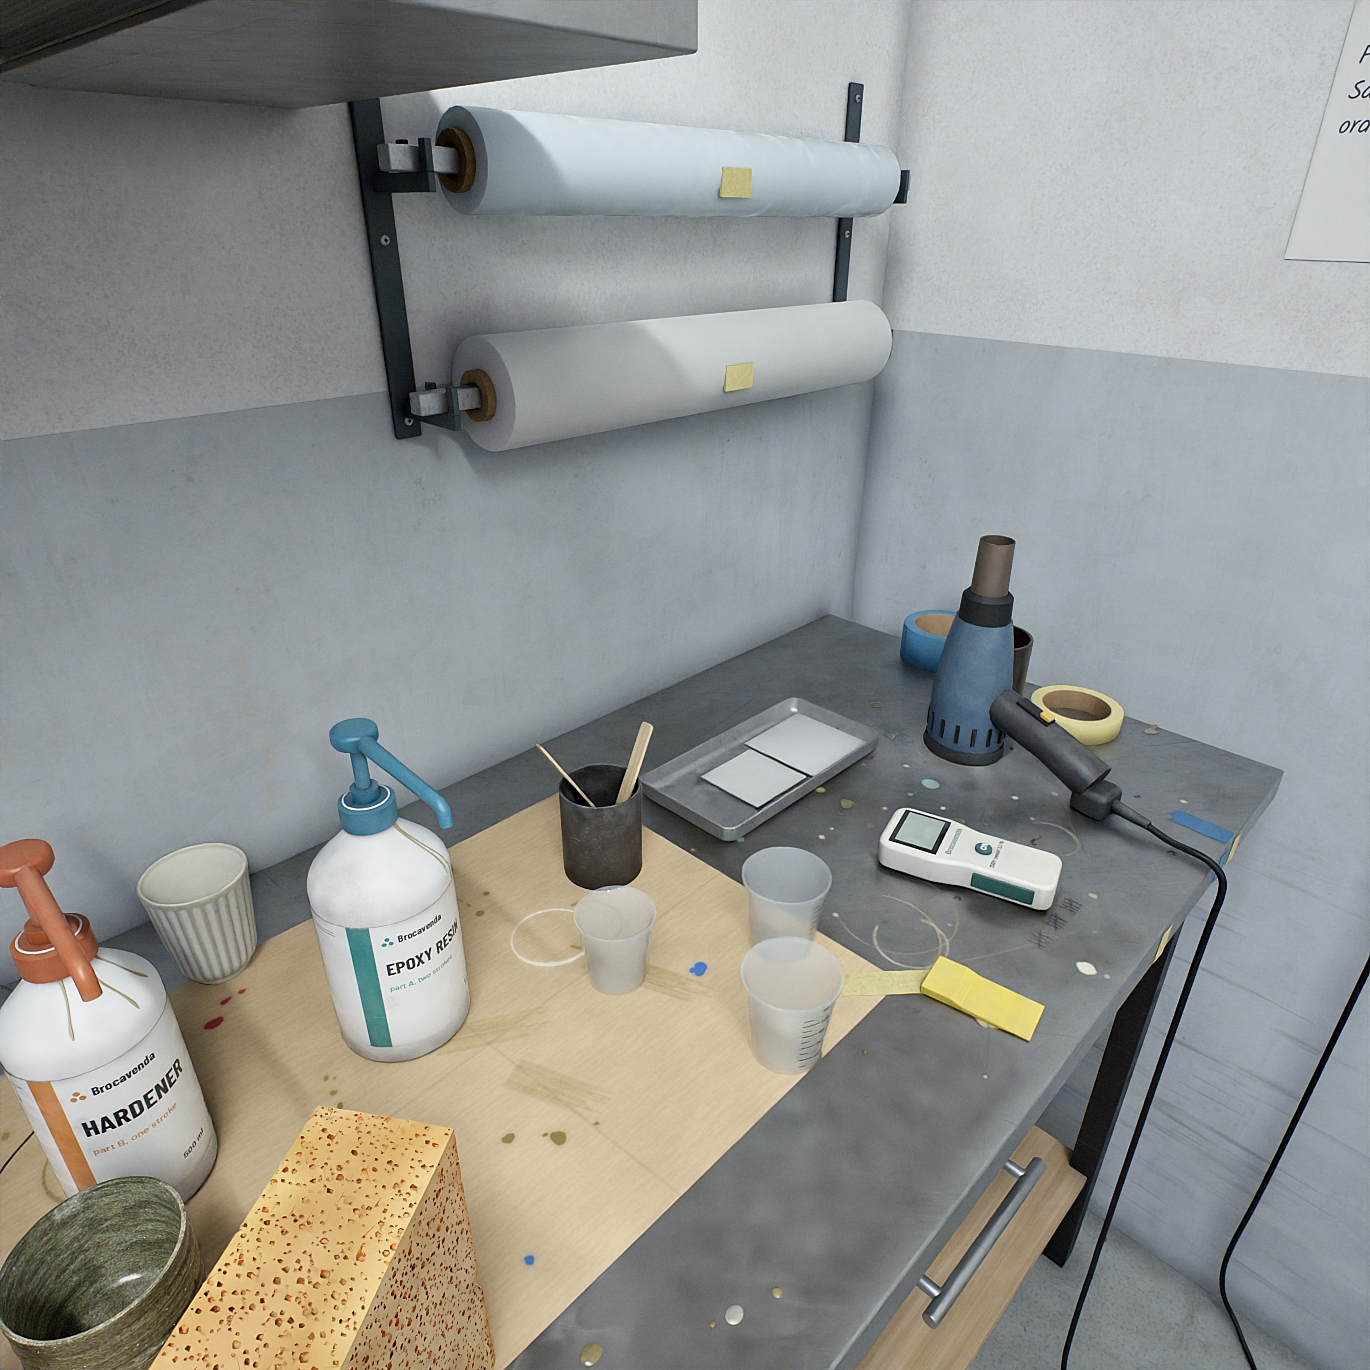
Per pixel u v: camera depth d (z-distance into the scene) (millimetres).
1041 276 1071
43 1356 407
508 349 739
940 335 1181
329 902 585
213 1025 676
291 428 727
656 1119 610
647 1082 635
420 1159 379
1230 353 964
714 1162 582
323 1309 327
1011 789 965
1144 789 968
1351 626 968
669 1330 495
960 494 1235
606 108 833
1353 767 1010
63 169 575
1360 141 837
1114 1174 1432
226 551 723
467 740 963
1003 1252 1215
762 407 1122
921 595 1332
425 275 764
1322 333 904
